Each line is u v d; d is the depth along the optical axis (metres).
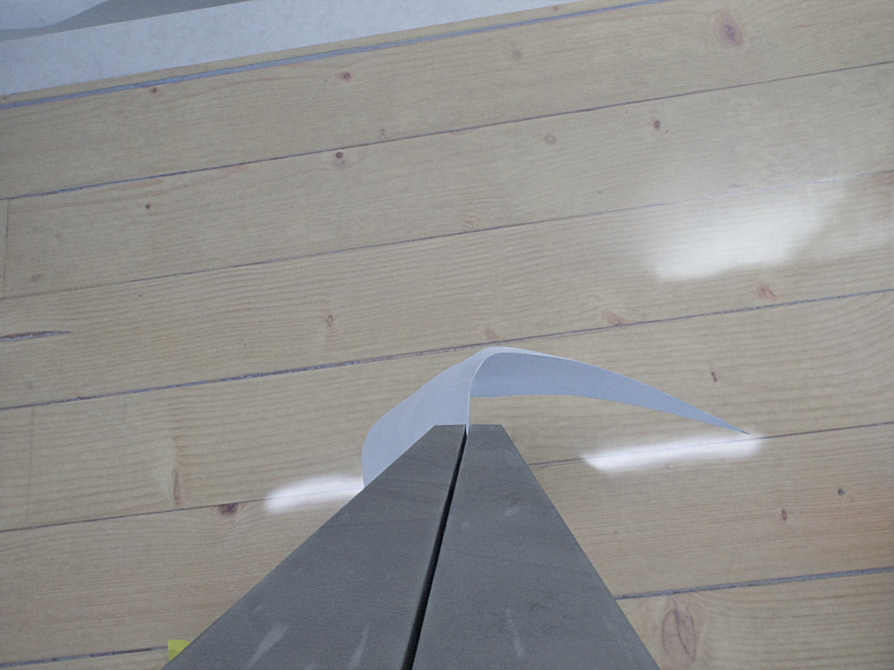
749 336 0.431
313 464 0.437
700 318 0.437
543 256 0.459
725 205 0.456
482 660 0.051
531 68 0.499
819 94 0.471
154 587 0.426
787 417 0.416
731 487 0.408
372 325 0.458
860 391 0.416
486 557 0.071
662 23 0.499
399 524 0.081
